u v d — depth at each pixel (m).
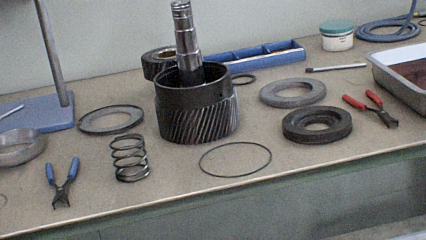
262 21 1.840
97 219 1.162
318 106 1.354
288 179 1.217
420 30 1.791
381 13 1.910
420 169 2.153
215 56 1.740
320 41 1.817
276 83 1.522
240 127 1.361
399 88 1.358
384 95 1.416
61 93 1.543
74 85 1.746
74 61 1.767
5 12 1.679
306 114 1.342
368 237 2.084
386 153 1.243
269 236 2.123
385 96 1.410
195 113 1.285
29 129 1.421
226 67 1.352
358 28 1.844
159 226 2.019
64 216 1.120
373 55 1.481
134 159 1.287
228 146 1.286
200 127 1.299
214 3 1.790
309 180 1.228
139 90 1.645
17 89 1.762
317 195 2.104
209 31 1.817
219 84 1.290
